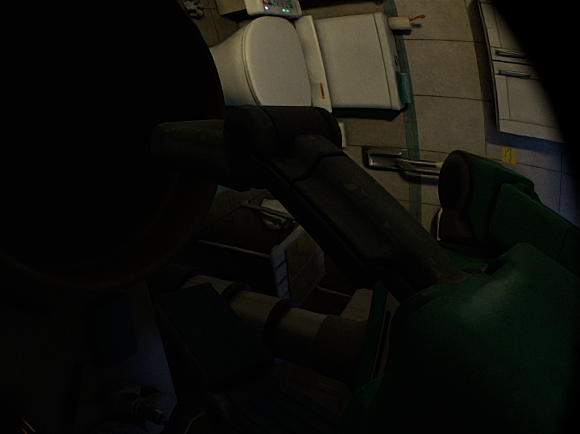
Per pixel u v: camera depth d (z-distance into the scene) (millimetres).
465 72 1060
